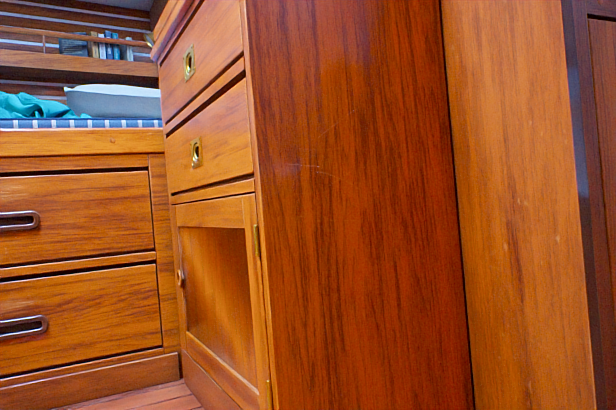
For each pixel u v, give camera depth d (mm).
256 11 599
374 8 674
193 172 863
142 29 2672
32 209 985
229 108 666
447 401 698
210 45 721
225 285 758
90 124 1061
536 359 621
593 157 649
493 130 656
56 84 2424
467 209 708
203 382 907
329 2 643
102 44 2410
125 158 1065
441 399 694
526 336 632
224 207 719
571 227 566
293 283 604
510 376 660
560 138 570
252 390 666
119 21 2604
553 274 591
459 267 718
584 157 564
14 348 962
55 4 2435
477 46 670
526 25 600
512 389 658
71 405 989
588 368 559
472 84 683
